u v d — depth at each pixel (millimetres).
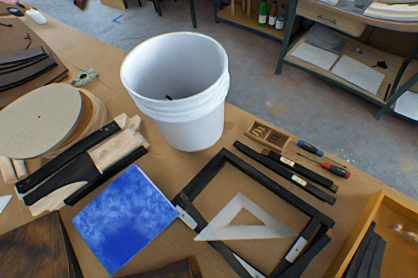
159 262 673
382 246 602
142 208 700
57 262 634
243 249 682
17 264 644
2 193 815
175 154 865
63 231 691
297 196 705
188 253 684
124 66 614
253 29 2265
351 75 1683
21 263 644
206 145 839
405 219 680
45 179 758
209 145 855
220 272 651
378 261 577
